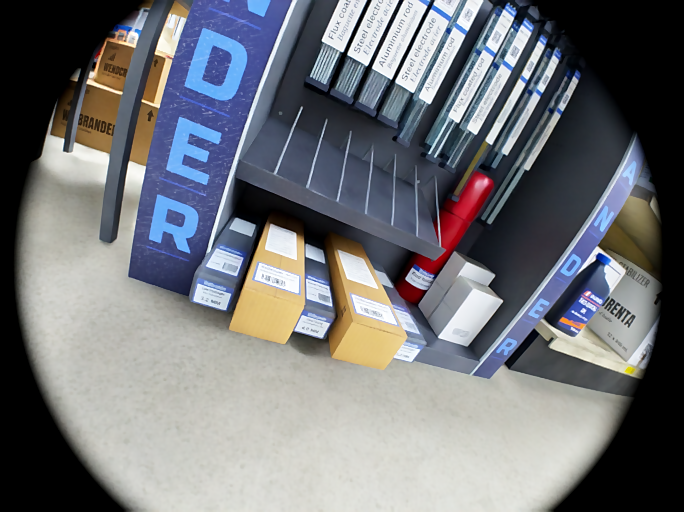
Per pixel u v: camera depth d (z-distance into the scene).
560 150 0.619
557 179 0.609
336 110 0.614
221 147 0.379
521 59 0.598
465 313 0.638
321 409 0.404
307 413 0.388
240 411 0.345
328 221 0.730
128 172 0.791
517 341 0.637
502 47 0.530
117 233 0.508
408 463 0.382
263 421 0.348
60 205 0.509
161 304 0.435
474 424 0.515
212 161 0.386
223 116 0.362
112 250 0.482
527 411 0.632
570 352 0.726
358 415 0.423
